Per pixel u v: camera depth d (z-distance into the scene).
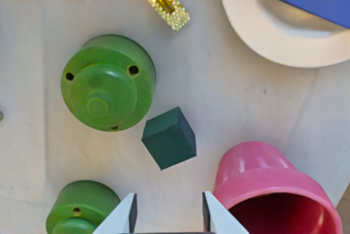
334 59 0.346
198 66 0.380
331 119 0.402
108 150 0.445
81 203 0.428
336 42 0.339
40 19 0.365
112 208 0.453
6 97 0.416
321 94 0.387
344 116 0.399
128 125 0.361
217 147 0.431
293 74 0.378
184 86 0.393
